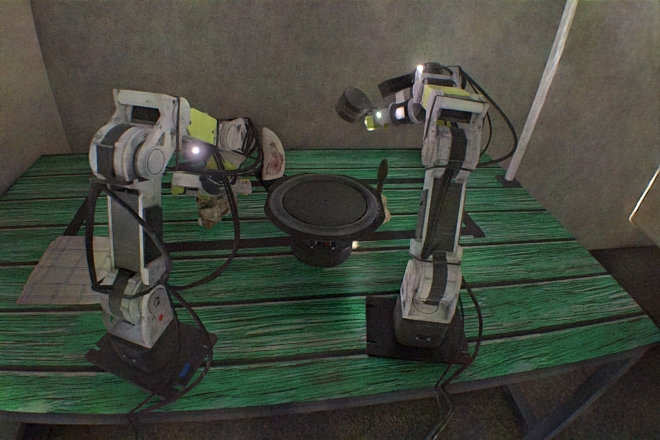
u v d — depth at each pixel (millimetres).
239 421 1188
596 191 1783
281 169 993
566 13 802
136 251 457
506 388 1111
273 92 1292
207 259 747
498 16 1201
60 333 573
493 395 1311
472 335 631
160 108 416
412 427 1205
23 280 658
